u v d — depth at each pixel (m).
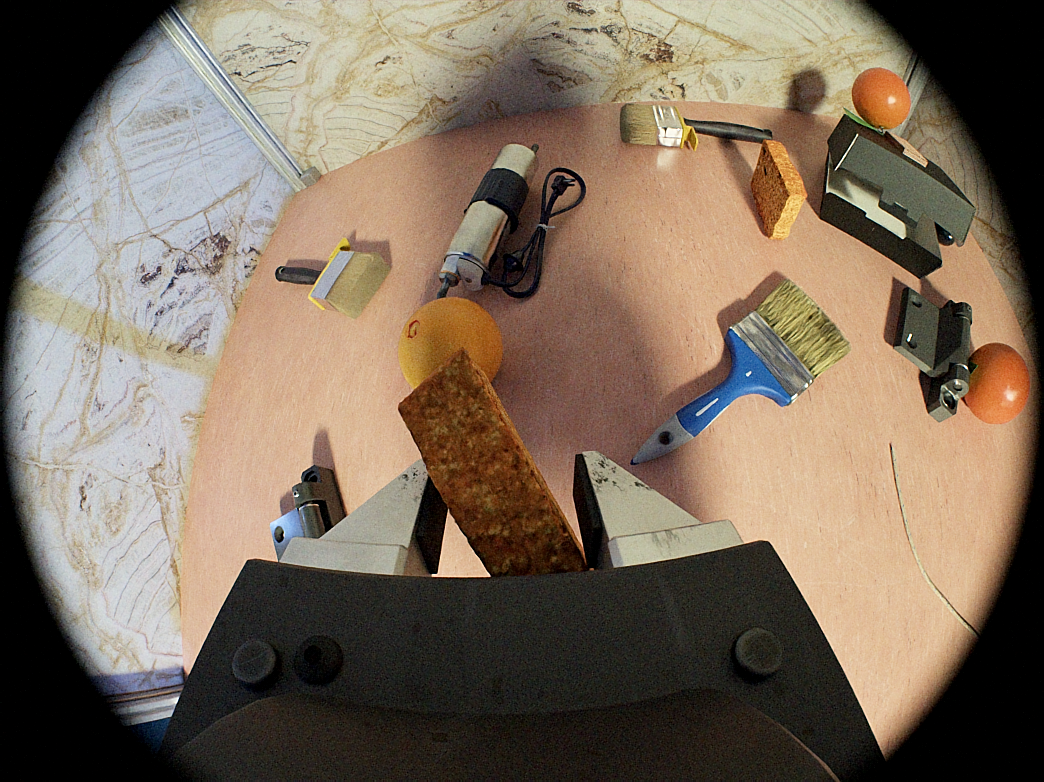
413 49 0.351
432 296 0.354
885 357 0.223
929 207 0.171
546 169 0.395
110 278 0.236
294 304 0.413
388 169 0.486
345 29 0.302
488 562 0.072
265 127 0.420
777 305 0.252
